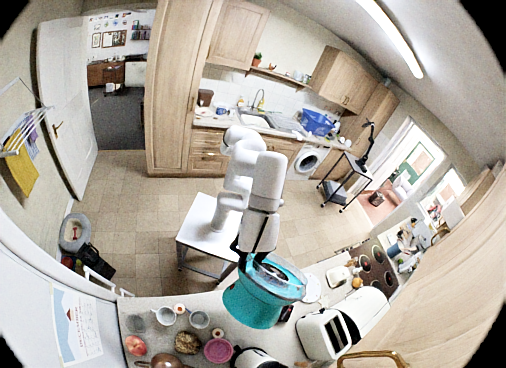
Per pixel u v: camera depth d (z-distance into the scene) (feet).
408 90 5.319
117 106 9.770
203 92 5.726
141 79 12.208
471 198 1.550
